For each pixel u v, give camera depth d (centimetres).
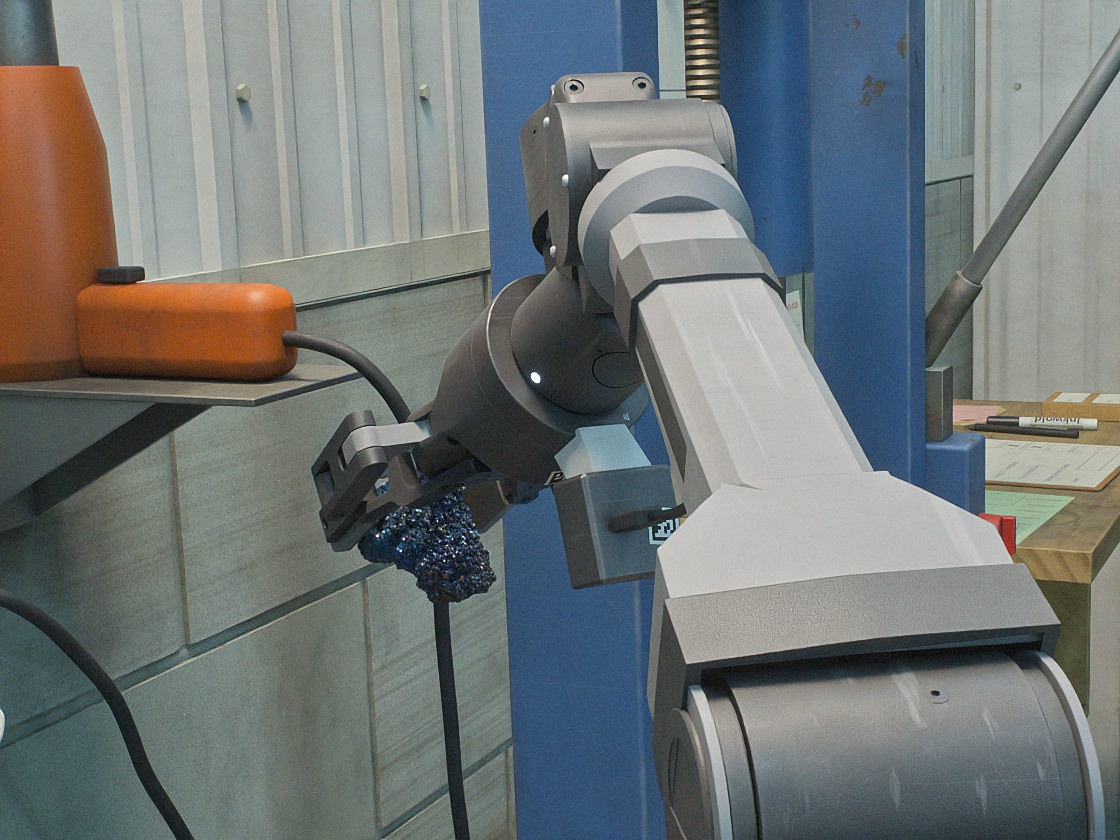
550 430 66.5
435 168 133.5
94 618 100.0
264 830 115.8
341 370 83.6
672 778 38.3
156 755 105.4
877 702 35.9
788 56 109.5
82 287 84.1
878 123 134.5
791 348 46.7
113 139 100.6
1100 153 281.8
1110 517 161.3
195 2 106.0
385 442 70.1
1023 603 37.9
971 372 296.2
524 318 66.3
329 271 119.7
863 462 42.5
